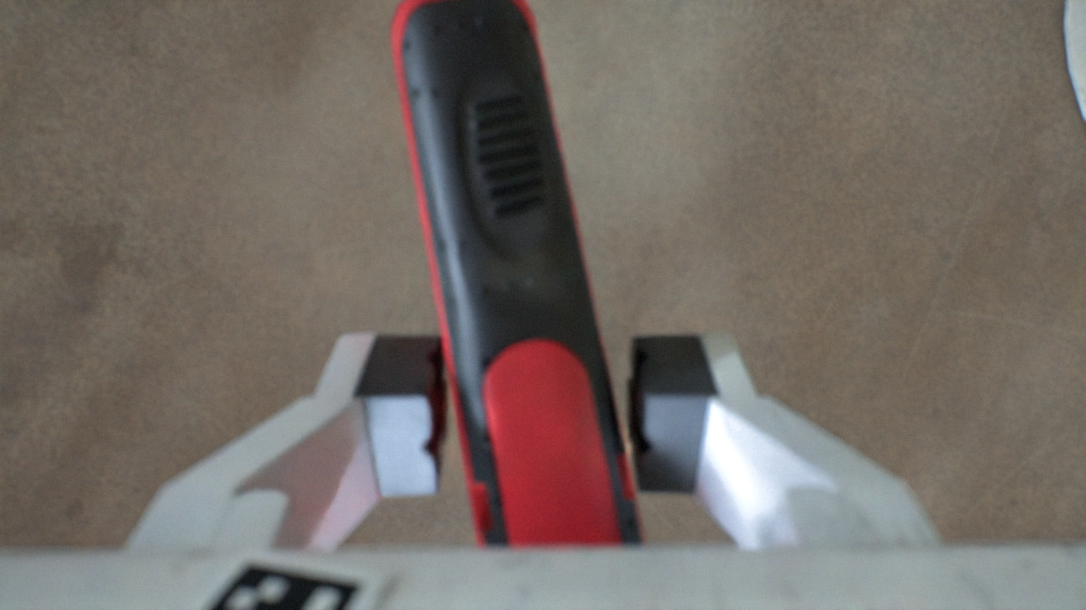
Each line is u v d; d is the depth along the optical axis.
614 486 0.089
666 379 0.093
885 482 0.075
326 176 0.164
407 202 0.165
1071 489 0.167
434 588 0.054
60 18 0.164
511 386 0.089
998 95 0.167
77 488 0.163
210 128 0.164
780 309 0.166
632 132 0.165
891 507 0.072
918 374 0.166
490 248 0.091
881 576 0.056
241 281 0.164
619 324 0.165
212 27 0.164
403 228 0.165
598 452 0.089
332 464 0.086
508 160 0.094
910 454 0.166
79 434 0.163
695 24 0.166
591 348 0.092
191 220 0.164
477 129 0.094
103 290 0.163
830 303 0.166
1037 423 0.167
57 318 0.163
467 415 0.091
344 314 0.164
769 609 0.053
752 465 0.085
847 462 0.078
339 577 0.055
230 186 0.164
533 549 0.059
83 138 0.164
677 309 0.165
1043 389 0.167
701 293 0.166
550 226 0.093
